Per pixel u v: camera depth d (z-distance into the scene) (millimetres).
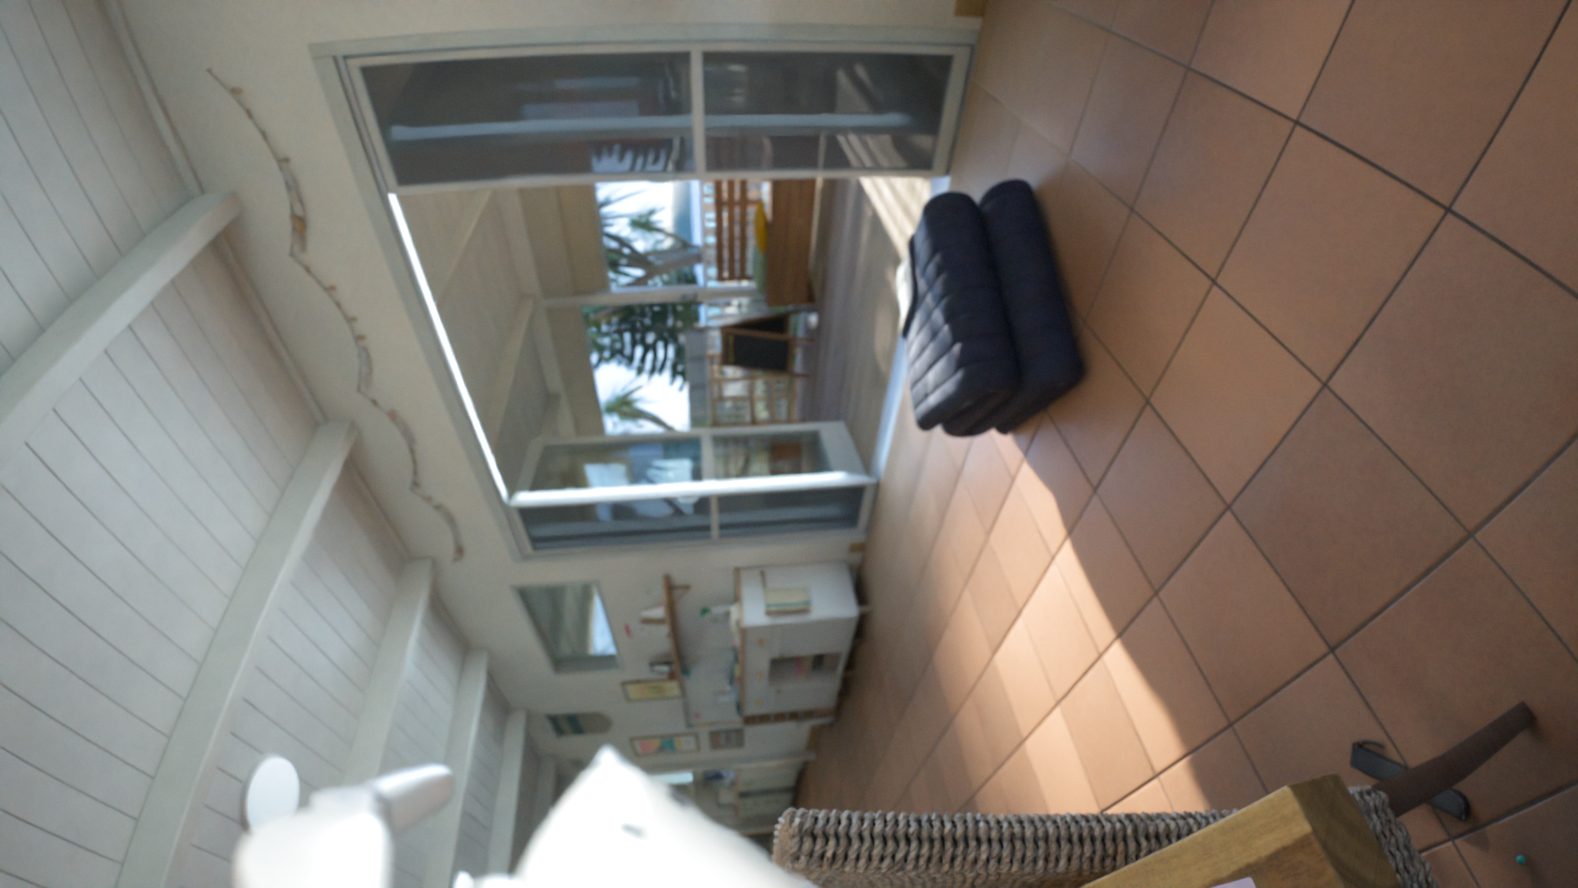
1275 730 1125
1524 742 688
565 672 5157
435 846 3726
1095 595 1721
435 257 3735
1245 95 1110
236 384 2419
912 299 2044
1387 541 905
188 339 2151
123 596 1786
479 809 4632
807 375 6050
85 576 1648
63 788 1455
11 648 1370
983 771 2517
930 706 3137
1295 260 1045
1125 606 1590
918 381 2056
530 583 4192
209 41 1843
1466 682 776
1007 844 584
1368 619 940
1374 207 889
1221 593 1265
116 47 1750
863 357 4053
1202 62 1201
